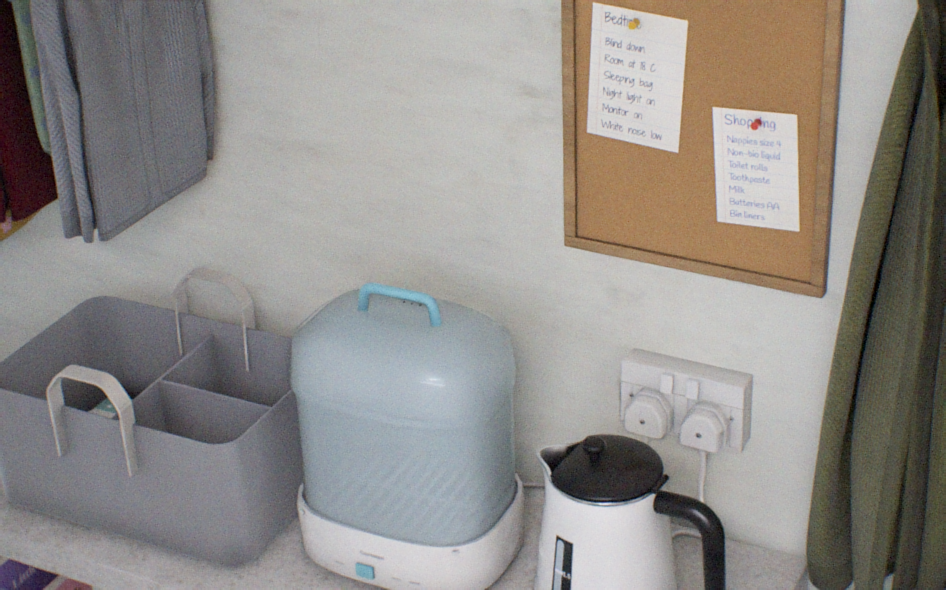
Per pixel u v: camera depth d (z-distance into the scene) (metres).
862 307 1.761
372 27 2.057
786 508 2.081
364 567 2.030
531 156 2.032
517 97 2.006
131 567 2.110
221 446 2.019
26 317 2.556
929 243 1.680
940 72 1.725
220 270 2.338
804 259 1.910
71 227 2.012
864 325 1.785
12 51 2.016
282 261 2.280
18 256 2.508
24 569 2.426
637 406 2.036
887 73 1.790
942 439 1.797
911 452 1.800
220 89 2.203
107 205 2.018
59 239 2.454
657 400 2.039
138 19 2.008
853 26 1.785
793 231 1.902
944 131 1.664
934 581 1.902
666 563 1.887
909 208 1.717
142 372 2.364
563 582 1.877
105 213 2.018
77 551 2.141
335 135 2.151
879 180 1.704
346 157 2.158
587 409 2.154
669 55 1.878
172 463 2.059
